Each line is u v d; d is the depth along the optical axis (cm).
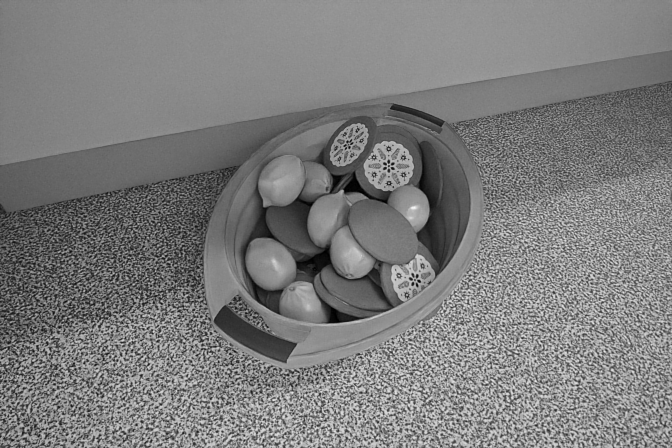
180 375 57.8
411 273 57.0
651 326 66.6
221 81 70.6
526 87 98.1
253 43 68.2
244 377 58.1
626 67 105.8
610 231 79.2
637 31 97.2
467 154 67.1
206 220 75.4
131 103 67.7
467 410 56.9
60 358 58.2
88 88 63.8
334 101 81.2
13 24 55.0
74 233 72.0
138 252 70.2
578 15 87.8
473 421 56.0
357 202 57.9
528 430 55.7
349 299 52.5
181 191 79.5
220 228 54.7
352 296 53.4
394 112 73.5
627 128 100.8
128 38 61.1
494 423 56.0
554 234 77.9
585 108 105.2
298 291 53.3
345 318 57.2
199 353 59.9
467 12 78.1
